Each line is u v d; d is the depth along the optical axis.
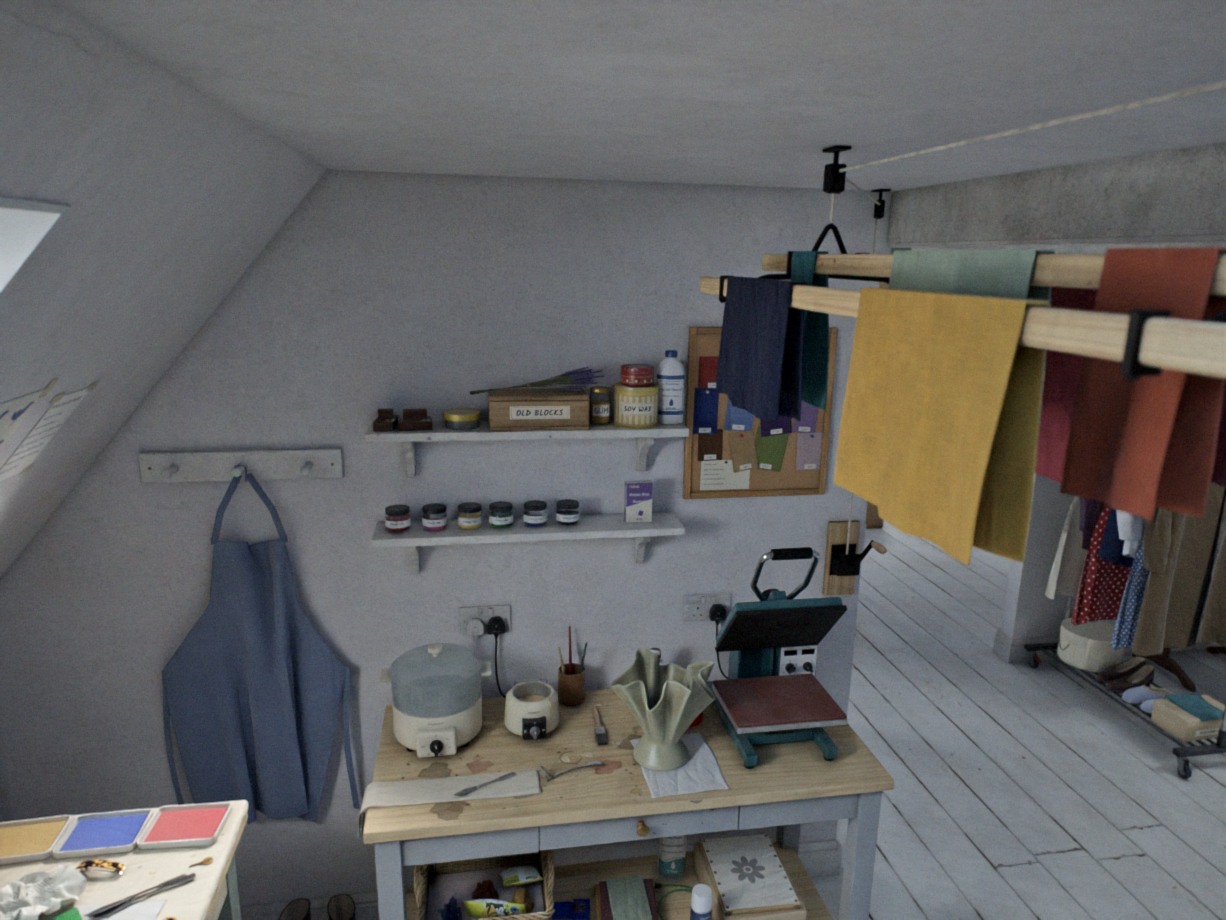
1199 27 0.705
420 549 2.378
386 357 2.234
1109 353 0.604
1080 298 1.154
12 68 0.722
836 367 2.476
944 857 3.010
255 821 2.486
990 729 3.848
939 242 2.146
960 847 3.064
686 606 2.565
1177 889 2.879
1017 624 4.460
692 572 2.551
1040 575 4.411
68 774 2.349
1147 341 0.570
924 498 0.833
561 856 2.710
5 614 2.214
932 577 5.701
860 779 2.141
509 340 2.283
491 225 2.202
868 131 1.301
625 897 2.442
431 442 2.311
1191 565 3.593
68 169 0.936
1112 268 0.757
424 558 2.387
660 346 2.364
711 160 1.726
